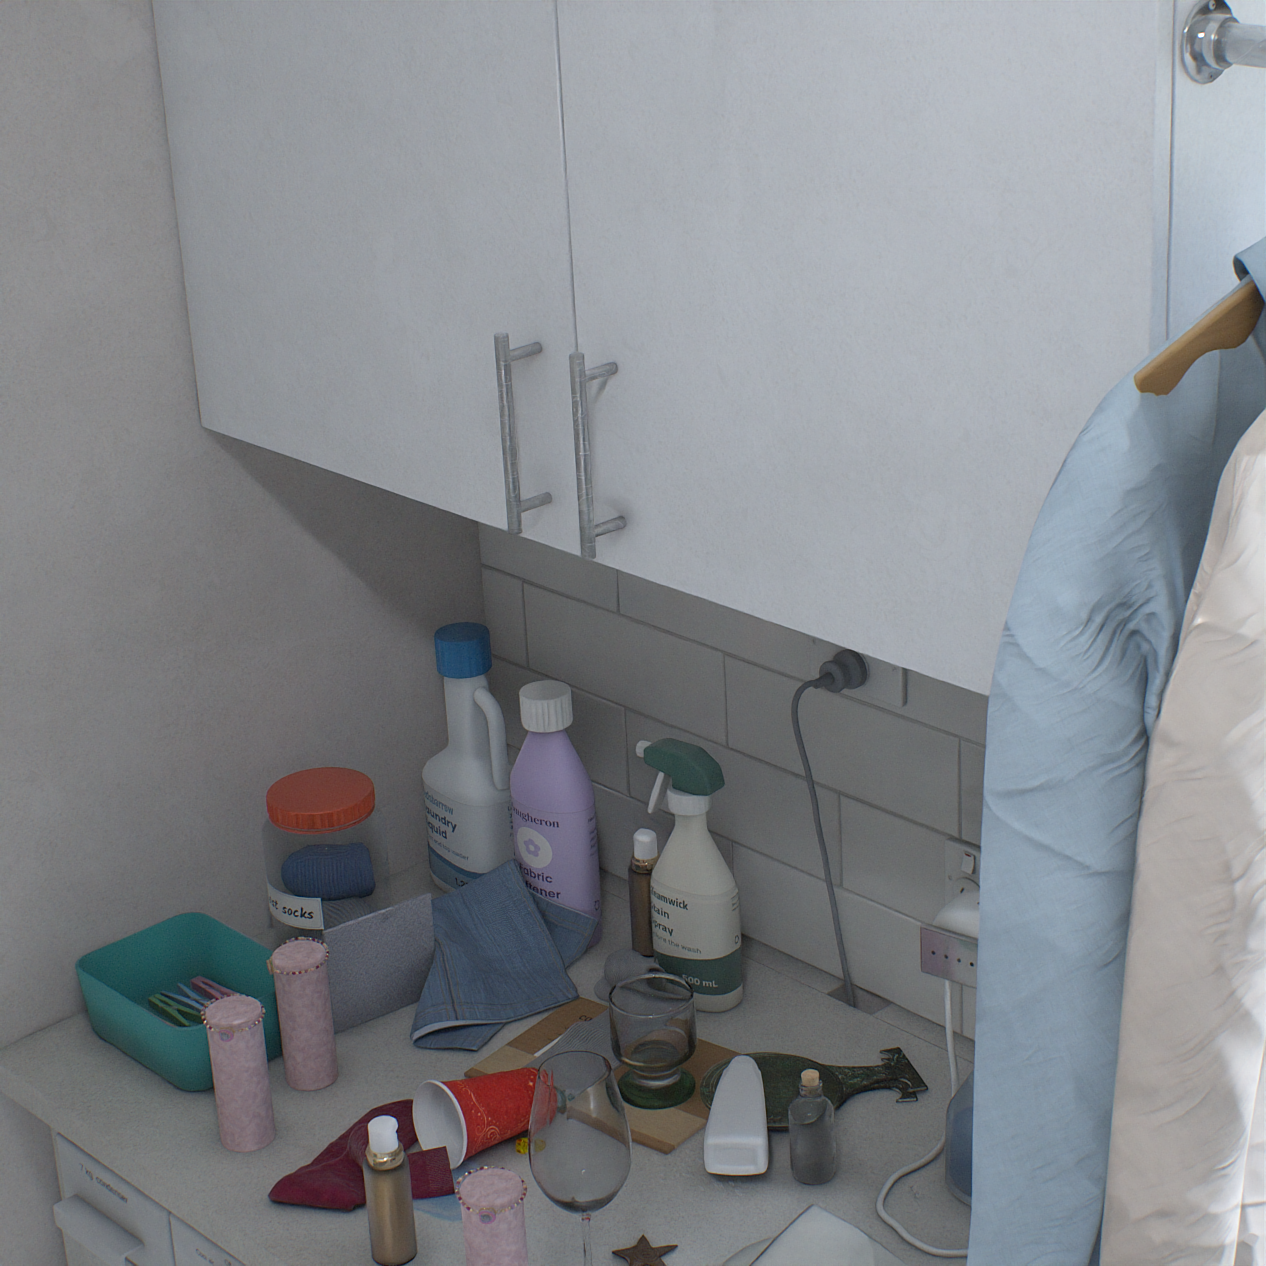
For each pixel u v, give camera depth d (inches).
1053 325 69.12
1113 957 62.27
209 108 94.75
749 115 75.04
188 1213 92.57
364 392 92.79
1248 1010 59.24
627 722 108.88
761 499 79.31
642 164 78.90
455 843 109.99
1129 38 64.76
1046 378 69.81
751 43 74.17
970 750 94.72
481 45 82.75
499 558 112.07
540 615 111.12
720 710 104.29
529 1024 101.72
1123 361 67.77
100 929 104.11
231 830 107.41
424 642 112.10
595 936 106.87
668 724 107.07
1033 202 68.43
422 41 84.83
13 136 93.29
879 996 102.36
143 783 103.84
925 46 69.57
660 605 105.14
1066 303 68.59
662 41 76.76
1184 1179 60.62
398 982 102.78
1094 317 68.05
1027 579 61.01
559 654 110.93
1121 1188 61.29
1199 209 66.96
